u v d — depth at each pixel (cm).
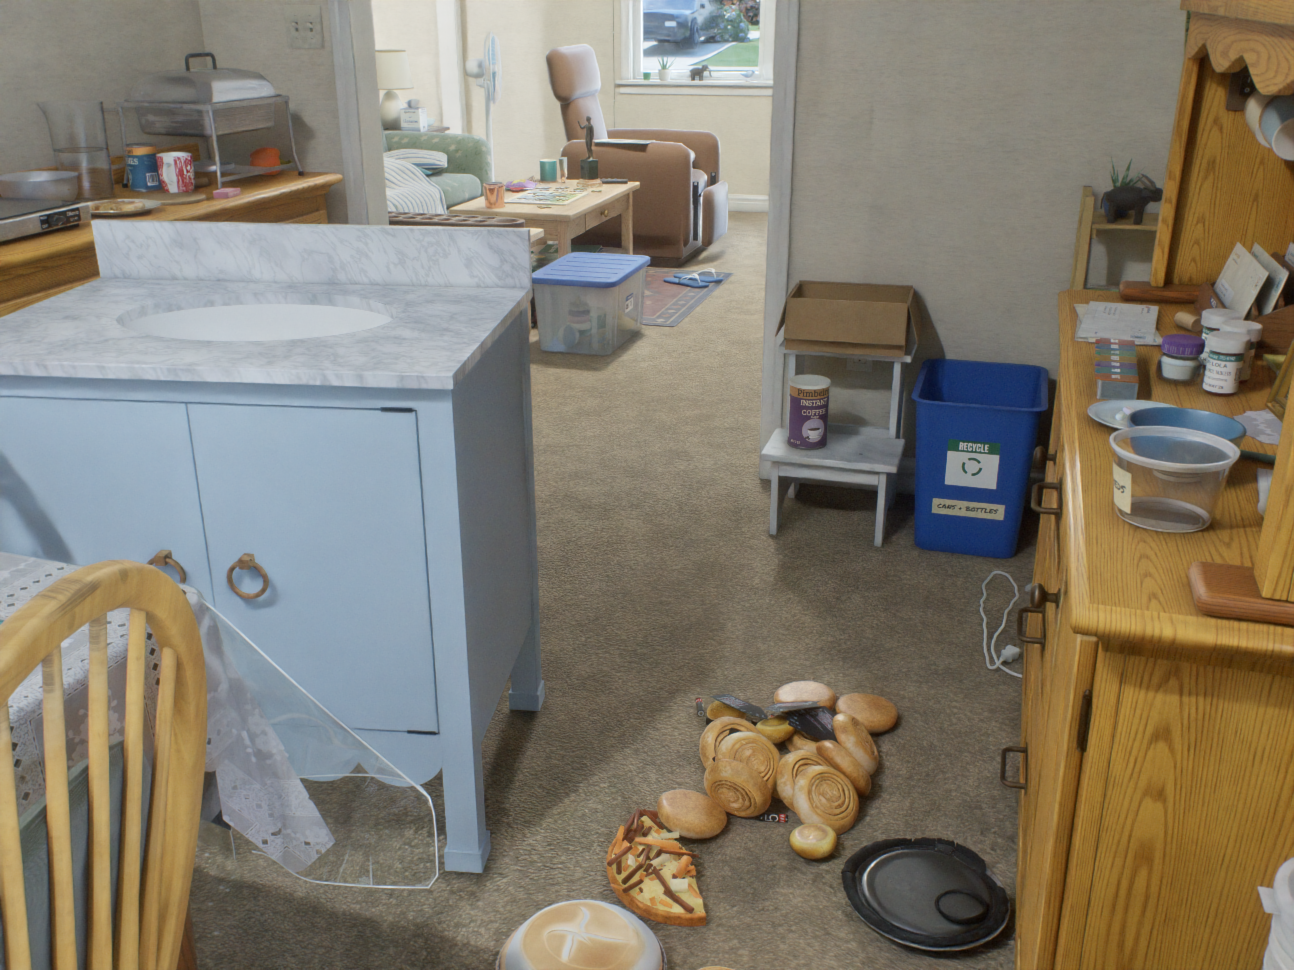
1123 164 306.7
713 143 673.3
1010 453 298.2
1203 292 200.5
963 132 314.7
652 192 628.5
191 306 211.1
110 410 177.4
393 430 173.5
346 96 358.8
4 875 80.4
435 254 216.4
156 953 107.6
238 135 374.4
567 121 645.1
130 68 338.9
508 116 835.8
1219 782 111.9
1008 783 180.7
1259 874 113.9
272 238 218.8
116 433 178.6
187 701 103.9
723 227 669.3
